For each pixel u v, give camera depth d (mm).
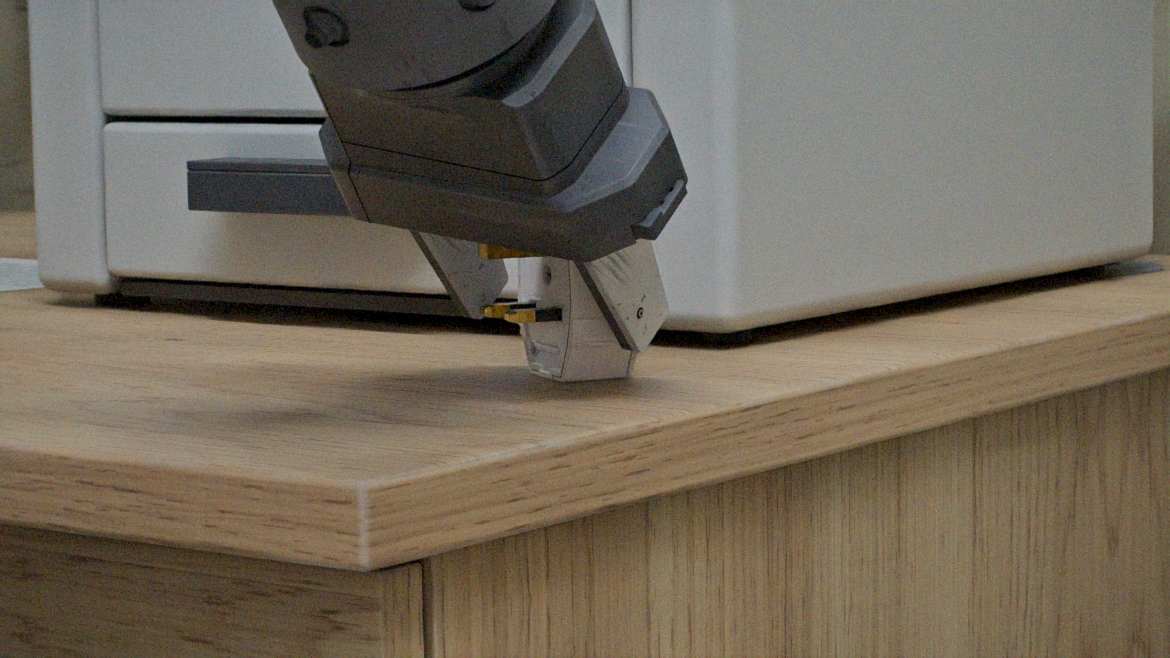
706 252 1011
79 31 1188
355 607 777
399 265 1094
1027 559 1069
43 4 1199
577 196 849
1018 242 1178
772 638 927
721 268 1009
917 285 1113
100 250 1196
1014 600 1062
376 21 802
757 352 1011
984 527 1040
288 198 1092
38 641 854
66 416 876
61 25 1194
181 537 785
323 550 754
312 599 786
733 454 885
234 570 802
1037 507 1073
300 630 790
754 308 1019
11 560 858
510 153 845
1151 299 1170
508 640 814
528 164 845
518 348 1035
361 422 852
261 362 1006
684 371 961
